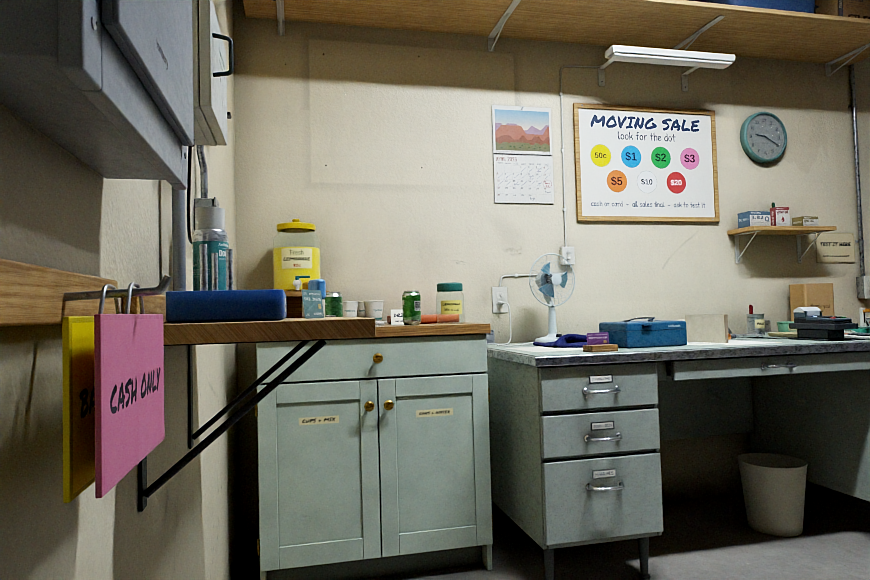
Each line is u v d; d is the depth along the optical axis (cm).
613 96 275.3
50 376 55.6
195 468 133.2
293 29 244.0
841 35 270.9
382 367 198.5
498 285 259.2
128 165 66.2
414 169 252.9
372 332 85.9
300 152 242.6
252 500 233.1
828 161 300.8
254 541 232.6
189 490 125.4
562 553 218.5
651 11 244.1
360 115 248.7
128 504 80.3
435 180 254.8
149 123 55.7
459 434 204.0
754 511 234.5
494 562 212.2
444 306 212.0
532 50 267.2
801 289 279.8
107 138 56.2
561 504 185.4
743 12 247.0
